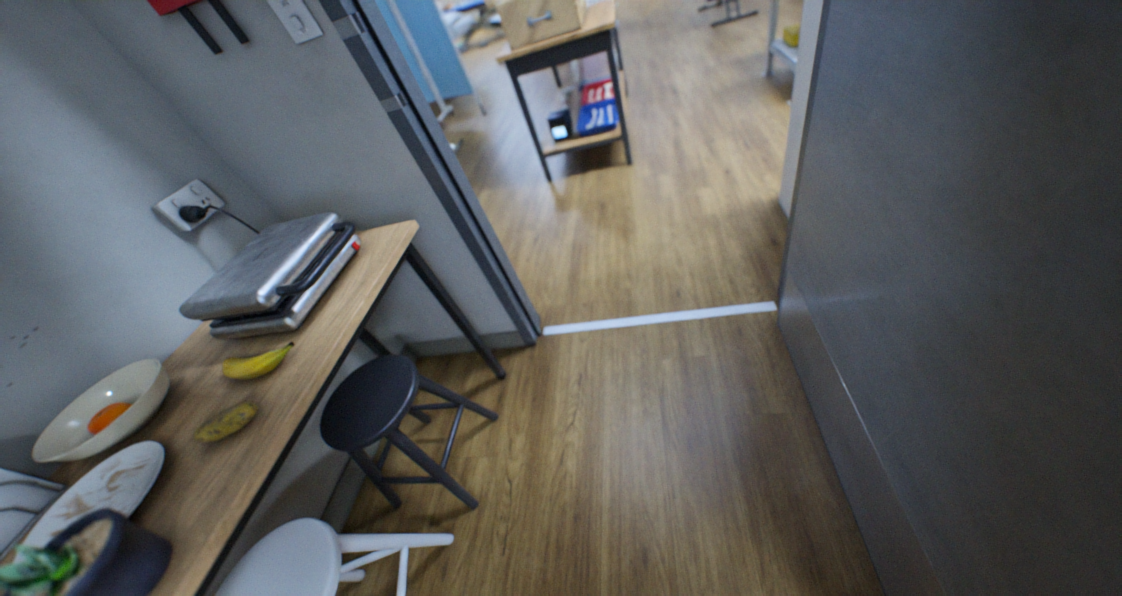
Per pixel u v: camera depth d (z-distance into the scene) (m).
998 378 0.435
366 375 1.058
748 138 2.247
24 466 0.662
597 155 2.632
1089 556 0.361
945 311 0.504
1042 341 0.377
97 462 0.667
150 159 0.886
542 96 3.952
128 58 0.865
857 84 0.634
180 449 0.633
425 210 1.112
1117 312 0.311
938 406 0.544
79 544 0.454
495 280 1.297
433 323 1.515
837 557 0.860
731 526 0.953
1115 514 0.333
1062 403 0.366
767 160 2.035
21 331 0.678
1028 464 0.412
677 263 1.667
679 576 0.912
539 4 1.841
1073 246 0.337
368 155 0.997
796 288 1.067
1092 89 0.306
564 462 1.182
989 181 0.411
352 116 0.924
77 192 0.767
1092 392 0.338
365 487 1.308
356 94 0.885
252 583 0.734
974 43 0.406
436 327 1.533
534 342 1.546
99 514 0.467
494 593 0.989
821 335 0.938
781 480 0.993
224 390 0.714
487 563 1.043
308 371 0.686
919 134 0.507
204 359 0.808
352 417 0.964
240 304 0.714
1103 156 0.305
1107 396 0.326
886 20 0.540
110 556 0.428
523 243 2.109
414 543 0.979
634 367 1.355
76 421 0.700
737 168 2.058
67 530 0.461
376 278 0.851
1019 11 0.355
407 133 0.938
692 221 1.844
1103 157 0.305
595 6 2.268
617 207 2.107
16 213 0.690
